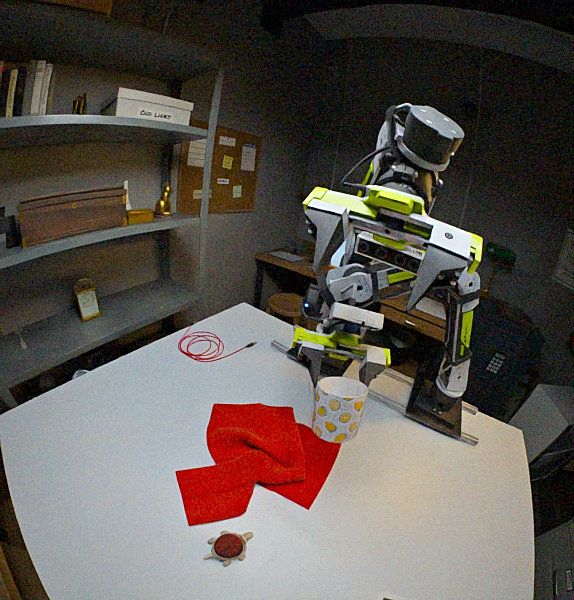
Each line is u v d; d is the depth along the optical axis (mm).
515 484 319
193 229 1276
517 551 168
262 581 214
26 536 136
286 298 1752
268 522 317
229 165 1274
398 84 1247
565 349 1056
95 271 875
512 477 340
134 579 167
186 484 350
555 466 736
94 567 157
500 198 1167
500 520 250
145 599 143
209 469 390
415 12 675
